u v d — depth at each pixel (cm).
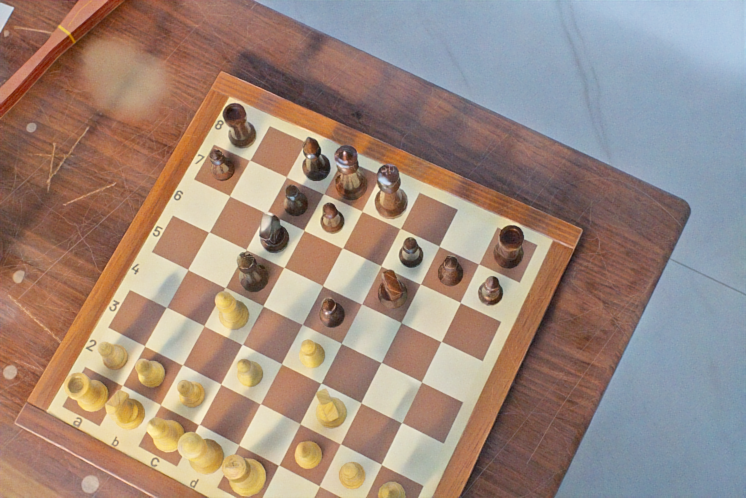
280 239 92.3
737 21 146.0
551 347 90.7
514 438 88.5
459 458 86.9
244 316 91.0
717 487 127.2
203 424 89.0
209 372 90.4
